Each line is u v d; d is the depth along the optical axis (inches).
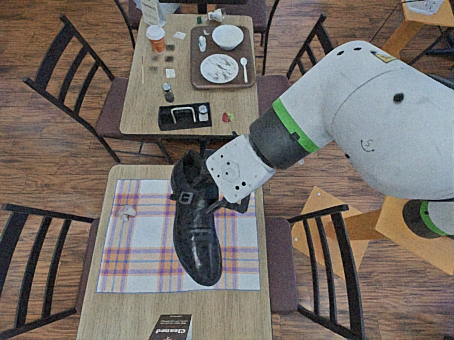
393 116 7.25
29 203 59.53
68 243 56.11
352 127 8.58
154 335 22.20
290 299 36.07
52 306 51.12
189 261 17.94
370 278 54.73
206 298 27.02
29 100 71.45
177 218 19.19
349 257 26.55
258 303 26.95
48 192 60.73
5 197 59.97
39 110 70.17
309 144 11.81
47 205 59.44
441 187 6.76
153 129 35.36
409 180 6.77
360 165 8.41
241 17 45.35
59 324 49.90
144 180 32.24
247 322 26.22
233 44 41.90
